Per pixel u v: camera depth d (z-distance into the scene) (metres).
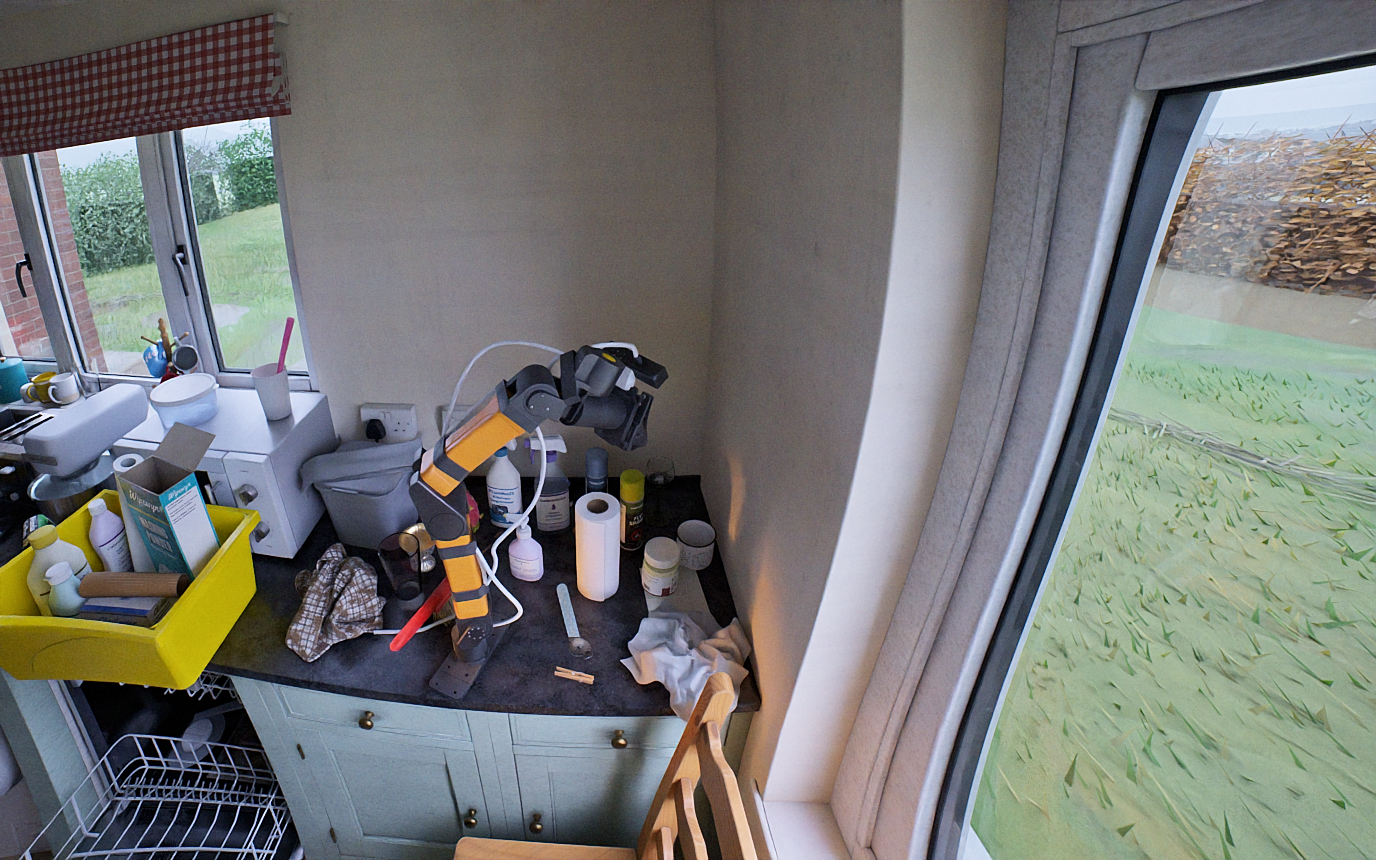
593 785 0.872
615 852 0.819
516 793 0.886
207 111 1.152
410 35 1.112
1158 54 0.284
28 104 1.146
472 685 0.808
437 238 1.229
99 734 1.059
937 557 0.495
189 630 0.766
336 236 1.246
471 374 1.314
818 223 0.619
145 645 0.705
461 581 0.795
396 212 1.219
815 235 0.629
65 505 1.004
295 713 0.867
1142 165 0.309
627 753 0.821
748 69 0.862
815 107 0.606
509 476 1.186
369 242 1.243
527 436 1.350
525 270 1.234
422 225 1.223
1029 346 0.399
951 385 0.483
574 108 1.131
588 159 1.157
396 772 0.909
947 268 0.452
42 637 0.720
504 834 0.937
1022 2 0.366
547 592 1.021
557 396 0.725
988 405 0.437
